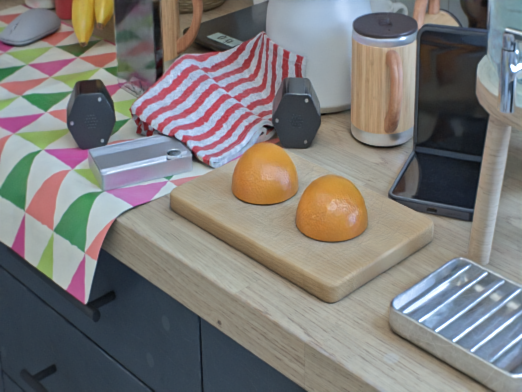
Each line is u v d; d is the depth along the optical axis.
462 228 1.029
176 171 1.145
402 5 1.447
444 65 1.125
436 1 1.317
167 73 1.260
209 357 1.063
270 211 1.030
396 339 0.868
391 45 1.154
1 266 1.419
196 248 1.008
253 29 1.513
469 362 0.813
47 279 1.215
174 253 1.001
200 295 0.978
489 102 0.871
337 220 0.969
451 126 1.142
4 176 1.205
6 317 1.438
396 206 1.033
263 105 1.276
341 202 0.973
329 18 1.245
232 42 1.464
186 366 1.101
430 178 1.105
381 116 1.180
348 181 0.995
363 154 1.184
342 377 0.843
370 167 1.154
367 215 1.018
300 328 0.886
